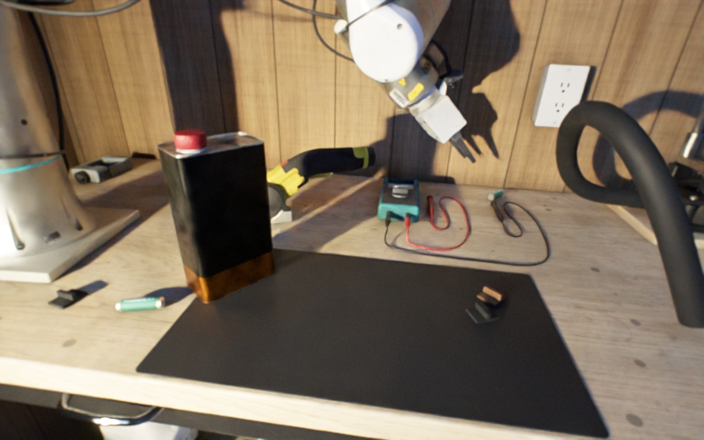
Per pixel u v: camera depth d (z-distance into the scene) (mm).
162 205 722
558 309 486
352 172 927
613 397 366
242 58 839
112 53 872
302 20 789
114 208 701
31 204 512
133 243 590
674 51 730
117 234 613
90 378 371
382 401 349
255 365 381
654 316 481
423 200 800
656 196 402
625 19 717
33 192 510
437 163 890
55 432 1021
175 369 372
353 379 371
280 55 826
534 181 879
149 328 424
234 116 902
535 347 420
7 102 463
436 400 353
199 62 855
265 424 459
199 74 868
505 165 871
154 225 647
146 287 491
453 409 345
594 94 781
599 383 381
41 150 510
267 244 499
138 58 869
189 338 411
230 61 846
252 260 490
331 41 800
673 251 412
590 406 354
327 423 355
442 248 617
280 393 354
